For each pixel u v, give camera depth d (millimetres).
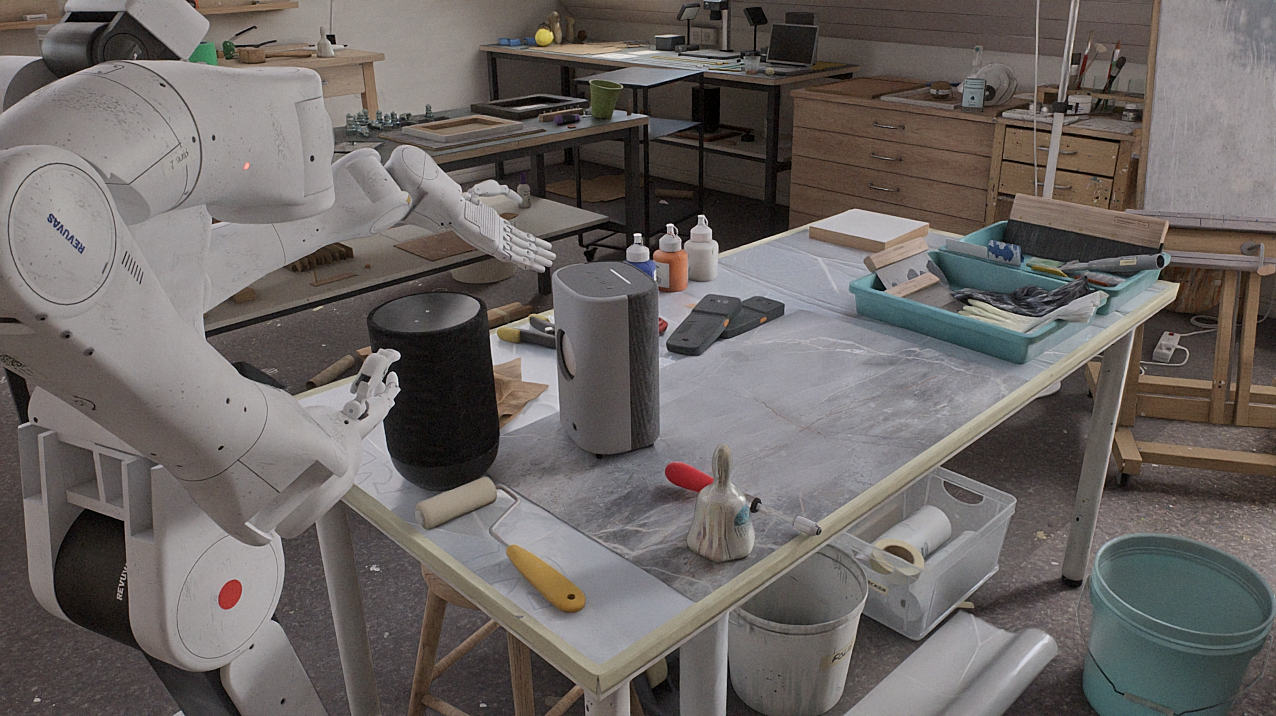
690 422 1410
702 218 1953
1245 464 2482
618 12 5703
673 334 1664
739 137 4911
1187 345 3459
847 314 1802
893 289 1795
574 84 4037
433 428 1183
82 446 893
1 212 435
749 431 1382
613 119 3295
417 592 2210
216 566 914
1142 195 2638
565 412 1345
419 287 4129
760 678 1807
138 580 868
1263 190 2546
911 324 1716
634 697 1779
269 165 651
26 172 448
